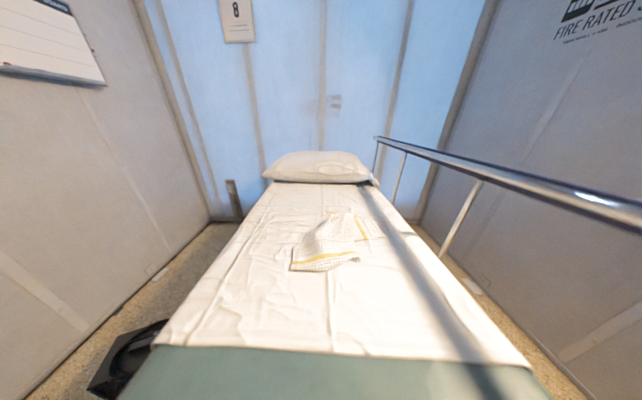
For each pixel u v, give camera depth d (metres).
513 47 0.947
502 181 0.344
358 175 0.880
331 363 0.255
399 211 1.766
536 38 0.847
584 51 0.693
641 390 0.567
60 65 0.808
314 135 1.462
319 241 0.461
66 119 0.835
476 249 1.157
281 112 1.394
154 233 1.290
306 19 1.121
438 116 1.339
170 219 1.430
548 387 0.708
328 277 0.392
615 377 0.616
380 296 0.347
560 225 0.760
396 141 0.828
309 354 0.266
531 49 0.867
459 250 1.295
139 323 0.973
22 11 0.703
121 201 1.072
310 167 0.922
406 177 1.590
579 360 0.701
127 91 1.102
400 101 1.306
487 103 1.090
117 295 1.054
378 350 0.266
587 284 0.682
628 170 0.594
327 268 0.403
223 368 0.253
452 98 1.277
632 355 0.584
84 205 0.903
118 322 0.981
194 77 1.314
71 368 0.799
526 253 0.882
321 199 0.781
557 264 0.768
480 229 1.129
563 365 0.746
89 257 0.924
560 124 0.761
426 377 0.239
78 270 0.881
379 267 0.415
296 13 1.111
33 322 0.742
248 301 0.344
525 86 0.890
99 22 0.959
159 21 1.170
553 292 0.780
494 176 0.356
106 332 0.935
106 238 0.998
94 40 0.938
